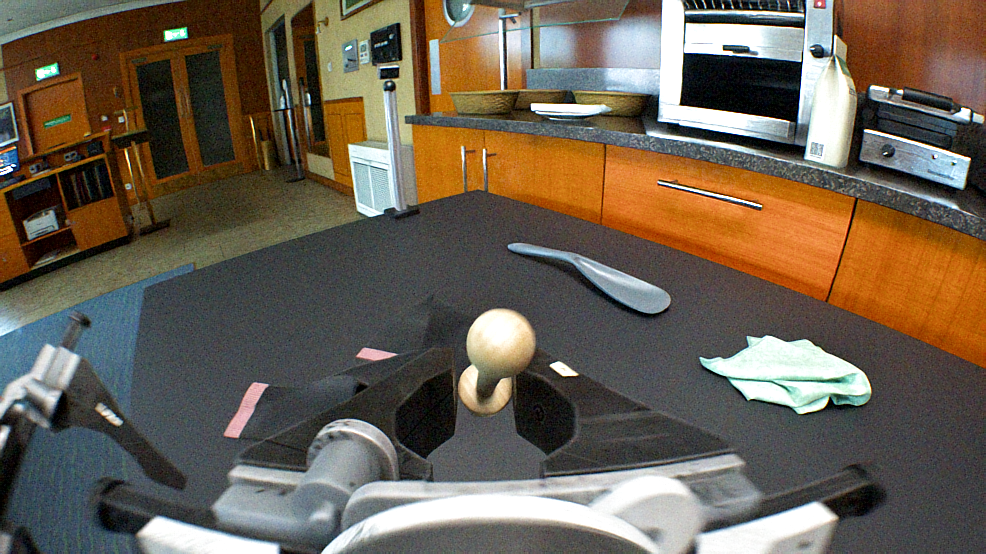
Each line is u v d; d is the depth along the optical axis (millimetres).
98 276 2349
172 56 4338
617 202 837
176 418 318
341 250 696
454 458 299
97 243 2758
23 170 2331
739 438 292
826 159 506
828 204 510
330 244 725
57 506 722
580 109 935
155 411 322
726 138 731
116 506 54
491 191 1144
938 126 434
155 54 4152
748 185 610
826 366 318
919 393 287
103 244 2836
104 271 2433
